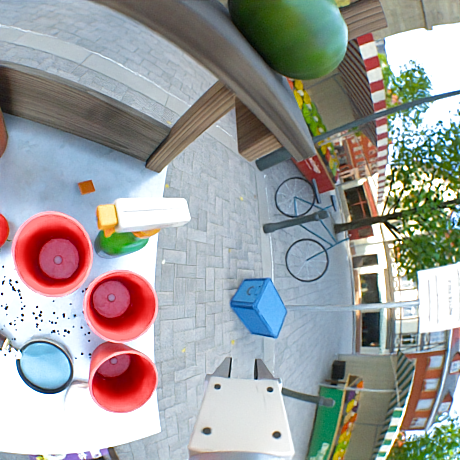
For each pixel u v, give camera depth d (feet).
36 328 0.545
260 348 6.225
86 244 0.650
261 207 8.287
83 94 0.591
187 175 5.235
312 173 15.360
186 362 3.905
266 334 5.488
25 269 0.458
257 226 7.659
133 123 0.856
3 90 0.318
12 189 0.551
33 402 0.360
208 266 5.186
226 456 0.169
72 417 0.477
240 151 0.471
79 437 0.432
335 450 7.188
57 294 0.497
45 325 0.587
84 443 0.428
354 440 10.057
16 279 0.527
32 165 0.641
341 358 16.169
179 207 0.528
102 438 0.523
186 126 0.873
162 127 0.931
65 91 0.533
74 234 0.685
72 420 0.467
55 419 0.399
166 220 0.485
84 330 0.735
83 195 0.874
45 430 0.313
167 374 3.452
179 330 4.018
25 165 0.607
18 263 0.414
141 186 1.183
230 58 0.198
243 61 0.202
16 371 0.373
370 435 9.088
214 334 4.782
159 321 3.707
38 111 0.570
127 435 0.639
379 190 11.977
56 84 0.474
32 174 0.643
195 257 4.887
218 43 0.173
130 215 0.402
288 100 0.331
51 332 0.597
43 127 0.676
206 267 5.119
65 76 2.534
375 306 4.253
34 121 0.620
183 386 3.628
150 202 0.453
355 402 9.137
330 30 0.169
